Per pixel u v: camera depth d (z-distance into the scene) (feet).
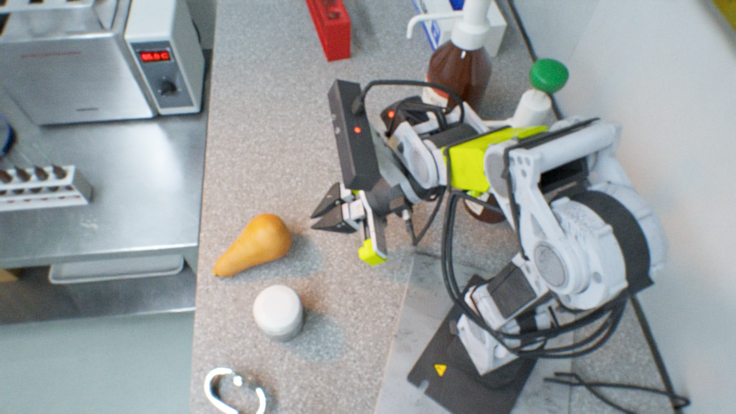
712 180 1.924
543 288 1.259
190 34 3.813
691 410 2.129
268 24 3.199
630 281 1.050
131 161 3.757
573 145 1.087
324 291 2.250
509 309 1.460
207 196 2.499
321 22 3.014
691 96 1.998
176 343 5.050
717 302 1.943
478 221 2.465
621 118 2.485
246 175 2.573
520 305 1.386
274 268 2.303
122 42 3.295
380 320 2.186
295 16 3.248
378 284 2.275
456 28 2.226
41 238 3.395
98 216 3.499
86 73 3.462
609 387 2.043
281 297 2.017
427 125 1.751
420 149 1.603
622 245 1.022
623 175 1.144
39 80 3.466
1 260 3.304
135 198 3.586
